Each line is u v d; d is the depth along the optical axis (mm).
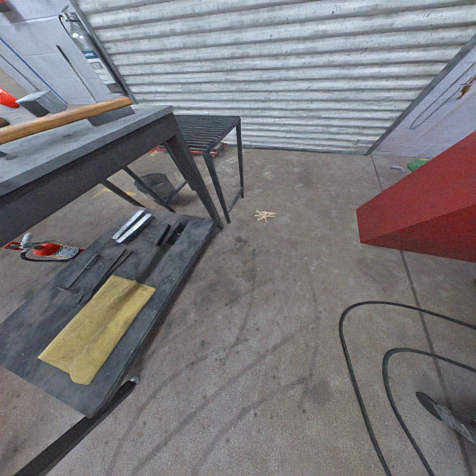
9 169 176
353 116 1319
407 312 713
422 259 869
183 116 695
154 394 591
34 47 1453
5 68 1731
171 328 726
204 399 575
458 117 1188
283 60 1108
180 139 389
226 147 1936
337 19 895
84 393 468
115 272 719
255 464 481
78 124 274
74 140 223
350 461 475
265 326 710
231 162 1689
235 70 1226
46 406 587
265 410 549
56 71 1620
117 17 1104
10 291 888
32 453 519
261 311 749
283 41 1024
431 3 778
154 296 640
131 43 1229
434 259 865
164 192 1141
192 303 791
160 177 1220
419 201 659
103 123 262
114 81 1482
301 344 661
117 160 262
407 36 890
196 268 913
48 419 565
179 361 648
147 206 1298
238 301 784
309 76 1147
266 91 1310
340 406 545
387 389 556
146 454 504
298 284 821
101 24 1157
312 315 727
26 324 600
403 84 1068
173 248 786
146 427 540
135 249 796
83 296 653
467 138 557
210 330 712
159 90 1510
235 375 611
